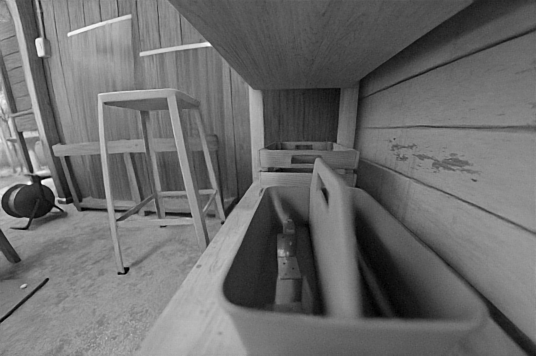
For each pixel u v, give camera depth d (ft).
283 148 2.935
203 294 0.934
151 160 2.677
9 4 2.713
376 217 1.138
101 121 1.633
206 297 0.916
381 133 2.199
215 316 0.815
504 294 0.796
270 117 3.321
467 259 1.034
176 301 0.887
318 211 1.016
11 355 1.084
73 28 3.072
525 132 0.728
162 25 2.967
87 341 1.271
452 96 1.148
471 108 1.011
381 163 2.204
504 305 0.789
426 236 1.414
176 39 3.030
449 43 1.127
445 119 1.222
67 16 2.998
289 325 0.474
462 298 0.506
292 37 1.163
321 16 0.922
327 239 0.739
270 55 1.462
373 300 0.834
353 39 1.173
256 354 0.577
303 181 1.740
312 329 0.470
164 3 2.842
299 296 0.911
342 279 0.503
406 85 1.667
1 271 1.880
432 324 0.409
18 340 1.186
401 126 1.793
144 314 1.556
